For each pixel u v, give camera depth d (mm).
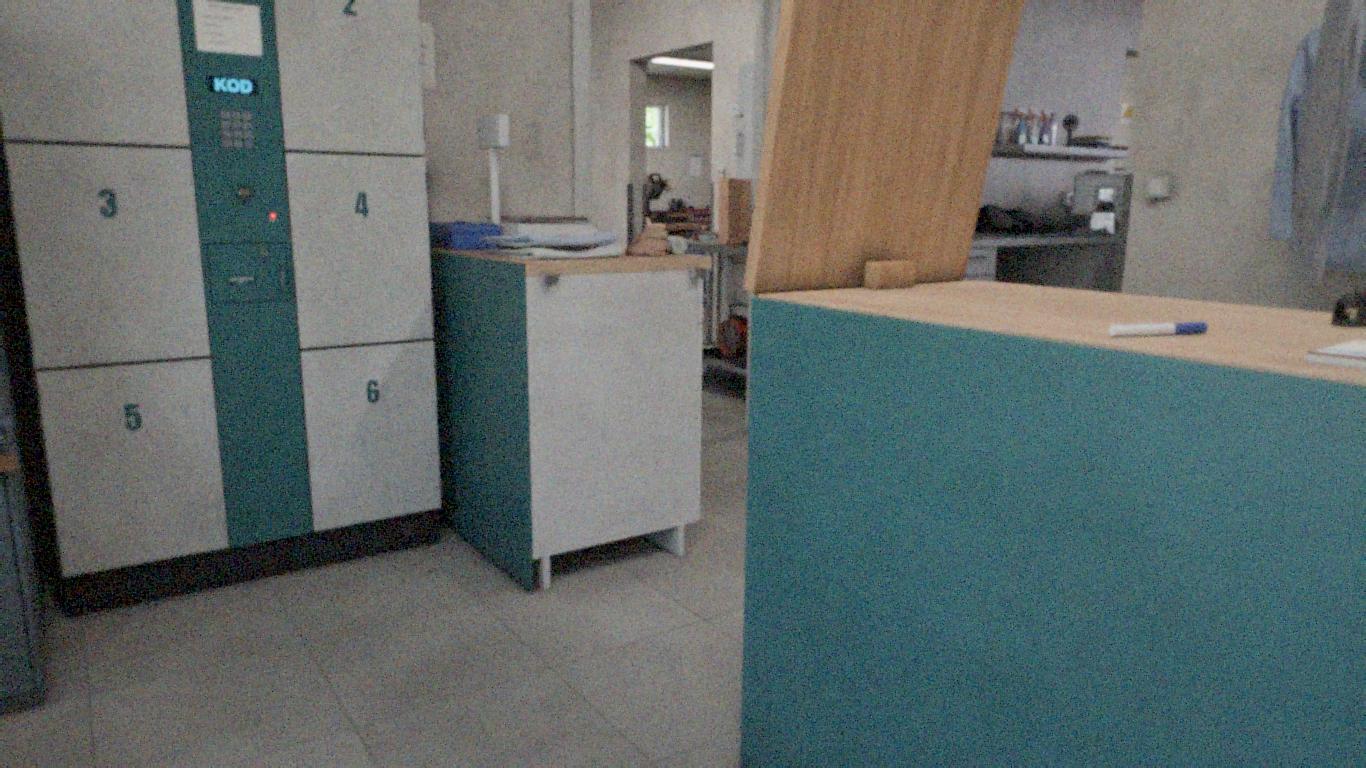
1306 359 962
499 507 2664
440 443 3031
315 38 2441
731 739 1870
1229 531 974
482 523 2792
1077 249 5460
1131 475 1057
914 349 1306
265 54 2383
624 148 6610
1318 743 924
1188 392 994
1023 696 1215
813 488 1517
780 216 1607
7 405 2018
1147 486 1043
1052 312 1380
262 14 2364
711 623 2383
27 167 2143
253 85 2378
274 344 2518
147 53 2234
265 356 2510
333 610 2437
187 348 2394
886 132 1681
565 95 3371
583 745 1845
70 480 2300
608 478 2633
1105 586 1100
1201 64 3311
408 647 2240
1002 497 1209
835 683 1524
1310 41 2709
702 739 1869
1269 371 937
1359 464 869
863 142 1657
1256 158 3195
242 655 2193
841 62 1566
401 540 2856
